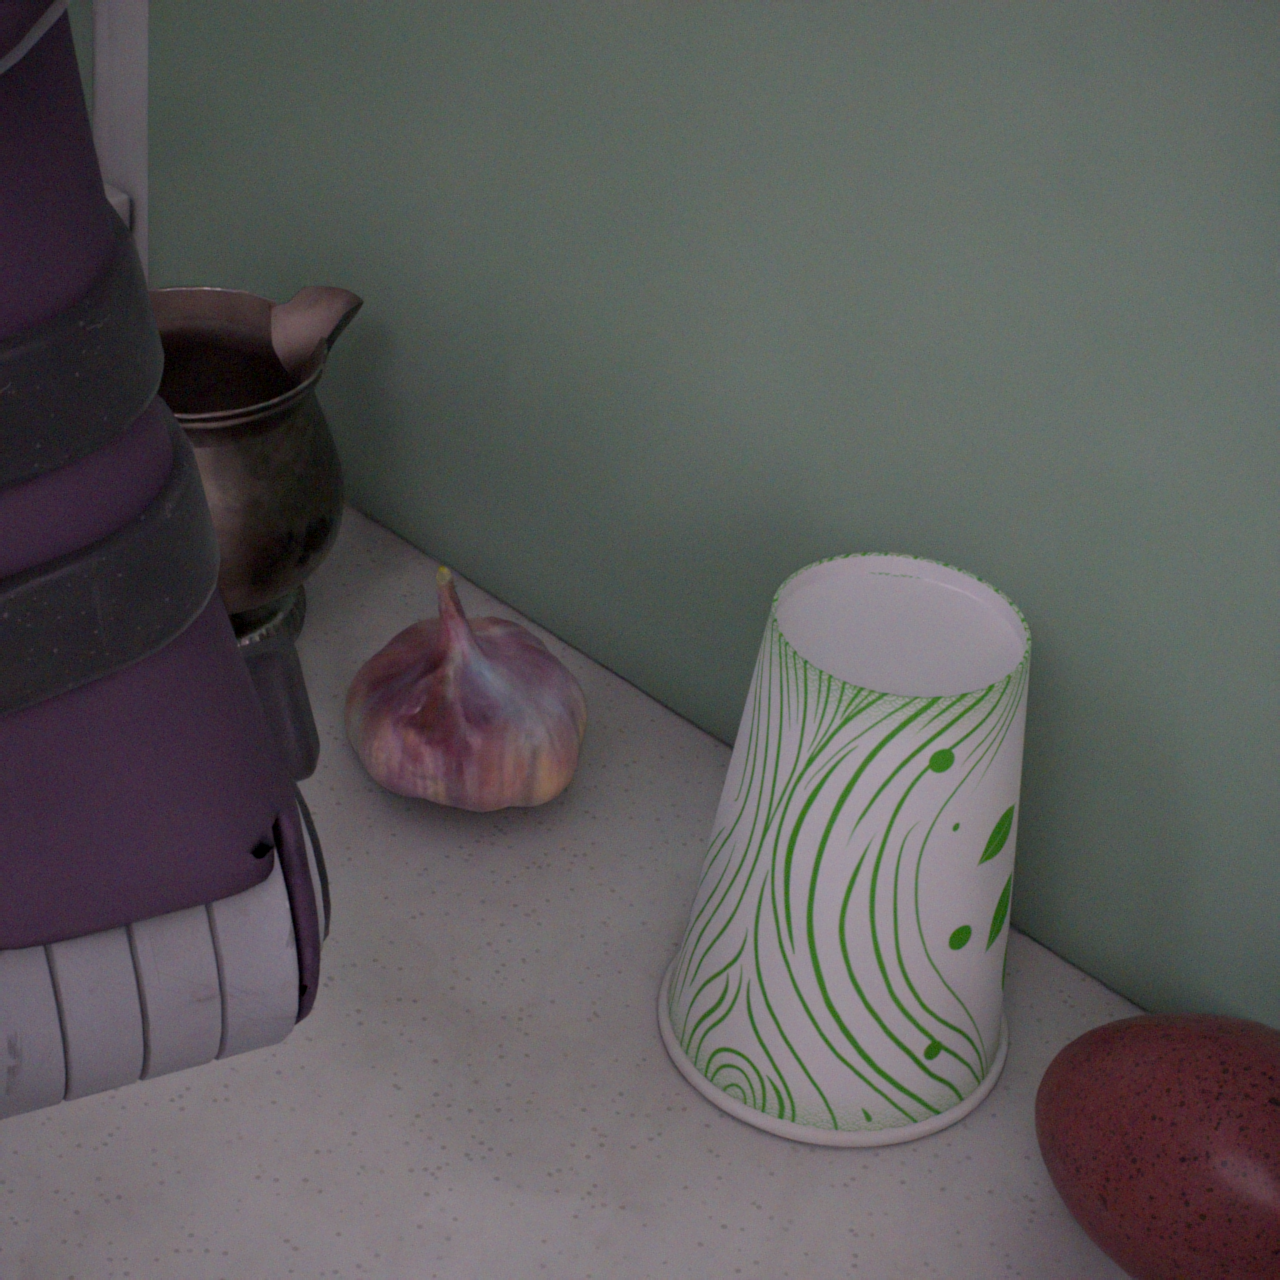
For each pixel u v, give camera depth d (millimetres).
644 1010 584
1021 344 552
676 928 609
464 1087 558
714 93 589
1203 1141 488
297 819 305
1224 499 528
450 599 605
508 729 614
